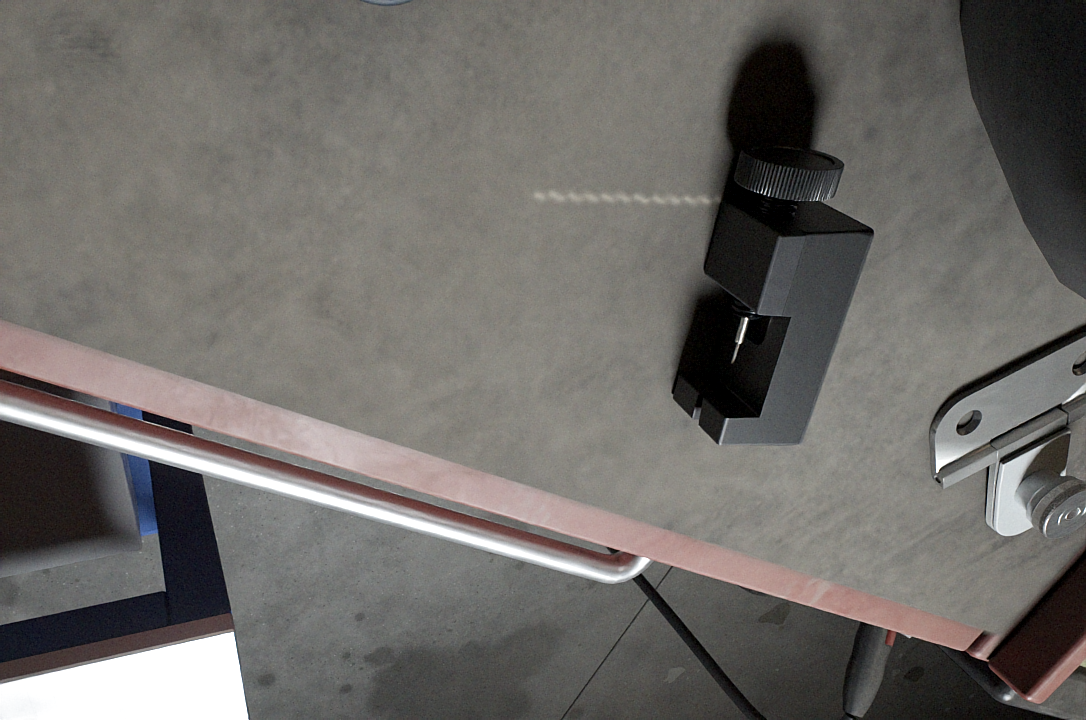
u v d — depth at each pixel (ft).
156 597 1.813
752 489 0.995
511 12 0.679
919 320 0.934
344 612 5.092
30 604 4.536
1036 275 0.945
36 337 0.723
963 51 0.792
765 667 6.337
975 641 1.279
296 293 0.747
